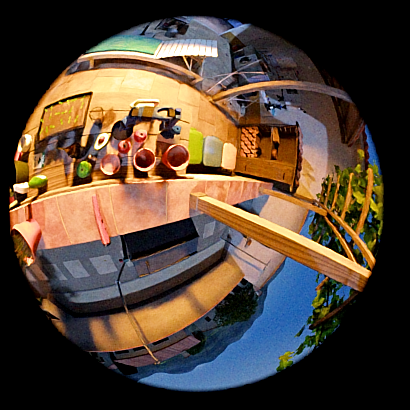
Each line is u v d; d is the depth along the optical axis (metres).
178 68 0.648
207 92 1.325
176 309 1.917
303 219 1.677
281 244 0.271
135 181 0.444
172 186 0.531
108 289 1.216
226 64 1.111
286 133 1.575
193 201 0.601
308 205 0.879
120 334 0.694
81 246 0.850
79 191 0.244
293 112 1.214
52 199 0.147
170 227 0.820
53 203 0.154
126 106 0.319
